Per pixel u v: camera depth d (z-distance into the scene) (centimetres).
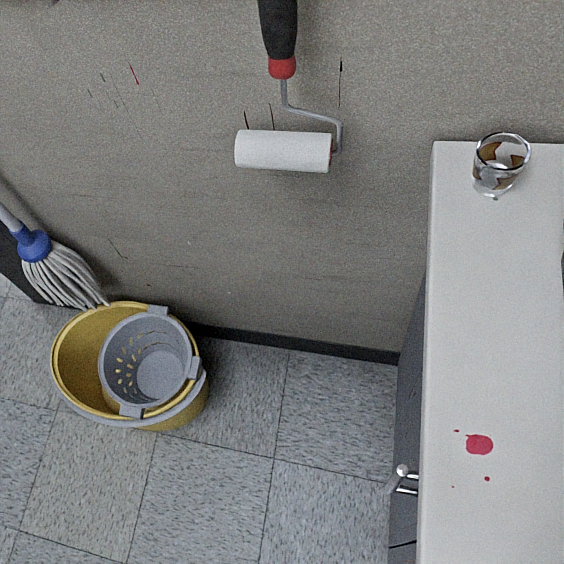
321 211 84.7
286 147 62.5
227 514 131.1
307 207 84.7
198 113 71.4
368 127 66.1
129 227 105.8
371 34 54.5
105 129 79.5
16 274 154.6
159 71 66.3
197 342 154.2
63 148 86.7
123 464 143.1
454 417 48.9
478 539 44.2
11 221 101.6
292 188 81.2
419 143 66.4
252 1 54.5
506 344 50.7
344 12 53.0
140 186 91.2
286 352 146.4
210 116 71.3
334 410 136.2
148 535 133.3
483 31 51.2
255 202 87.0
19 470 149.5
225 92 66.7
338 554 121.5
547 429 46.6
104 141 82.2
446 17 50.9
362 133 67.3
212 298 128.3
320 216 86.0
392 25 53.0
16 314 174.6
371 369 138.6
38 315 172.3
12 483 148.3
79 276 115.5
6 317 175.0
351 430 133.0
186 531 131.6
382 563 118.6
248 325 138.7
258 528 127.9
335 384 139.1
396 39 54.3
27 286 161.9
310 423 136.2
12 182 101.1
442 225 57.9
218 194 87.6
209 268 113.7
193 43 61.1
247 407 142.0
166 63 64.8
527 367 49.3
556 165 57.8
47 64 70.1
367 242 89.5
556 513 43.7
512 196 57.4
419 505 47.8
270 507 129.4
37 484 146.4
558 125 58.8
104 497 140.3
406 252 89.3
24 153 90.9
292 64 52.2
